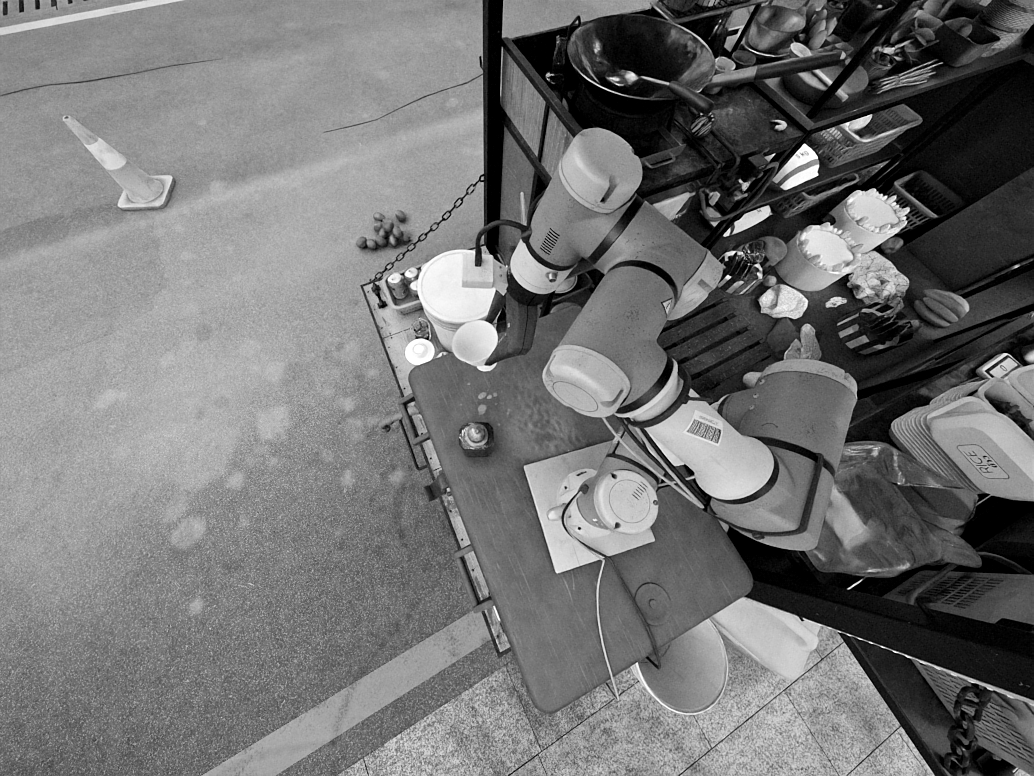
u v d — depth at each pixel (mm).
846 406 293
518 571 627
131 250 1989
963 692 485
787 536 261
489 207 1408
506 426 726
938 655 449
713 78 854
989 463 588
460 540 1150
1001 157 1491
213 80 2585
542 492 667
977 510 721
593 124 1010
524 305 385
